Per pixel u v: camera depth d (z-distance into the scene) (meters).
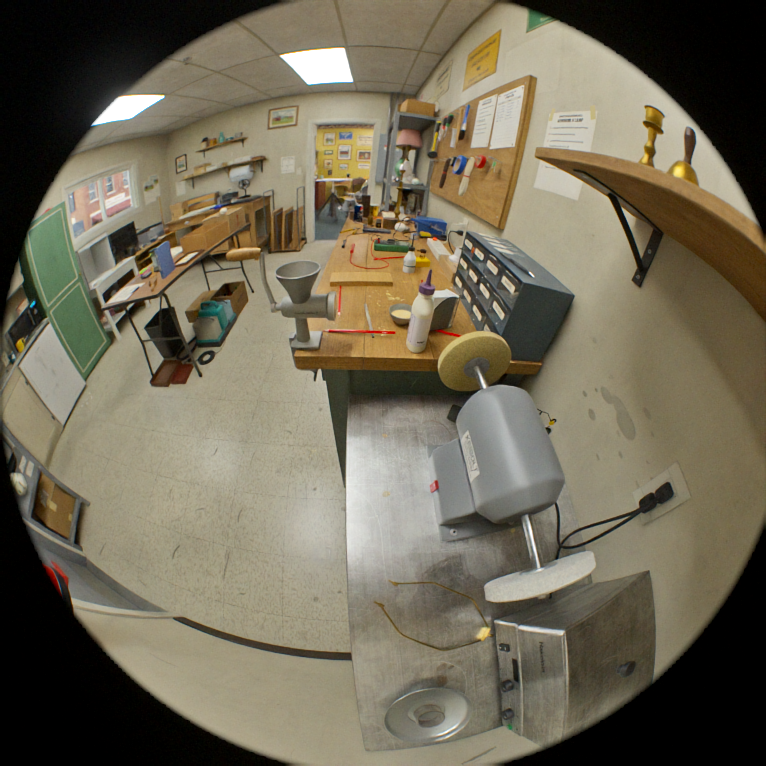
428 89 1.386
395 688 0.190
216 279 2.656
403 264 0.871
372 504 0.429
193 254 1.316
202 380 1.538
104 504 0.718
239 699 0.147
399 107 1.352
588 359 0.450
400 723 0.125
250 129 2.000
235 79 0.808
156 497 0.914
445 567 0.357
